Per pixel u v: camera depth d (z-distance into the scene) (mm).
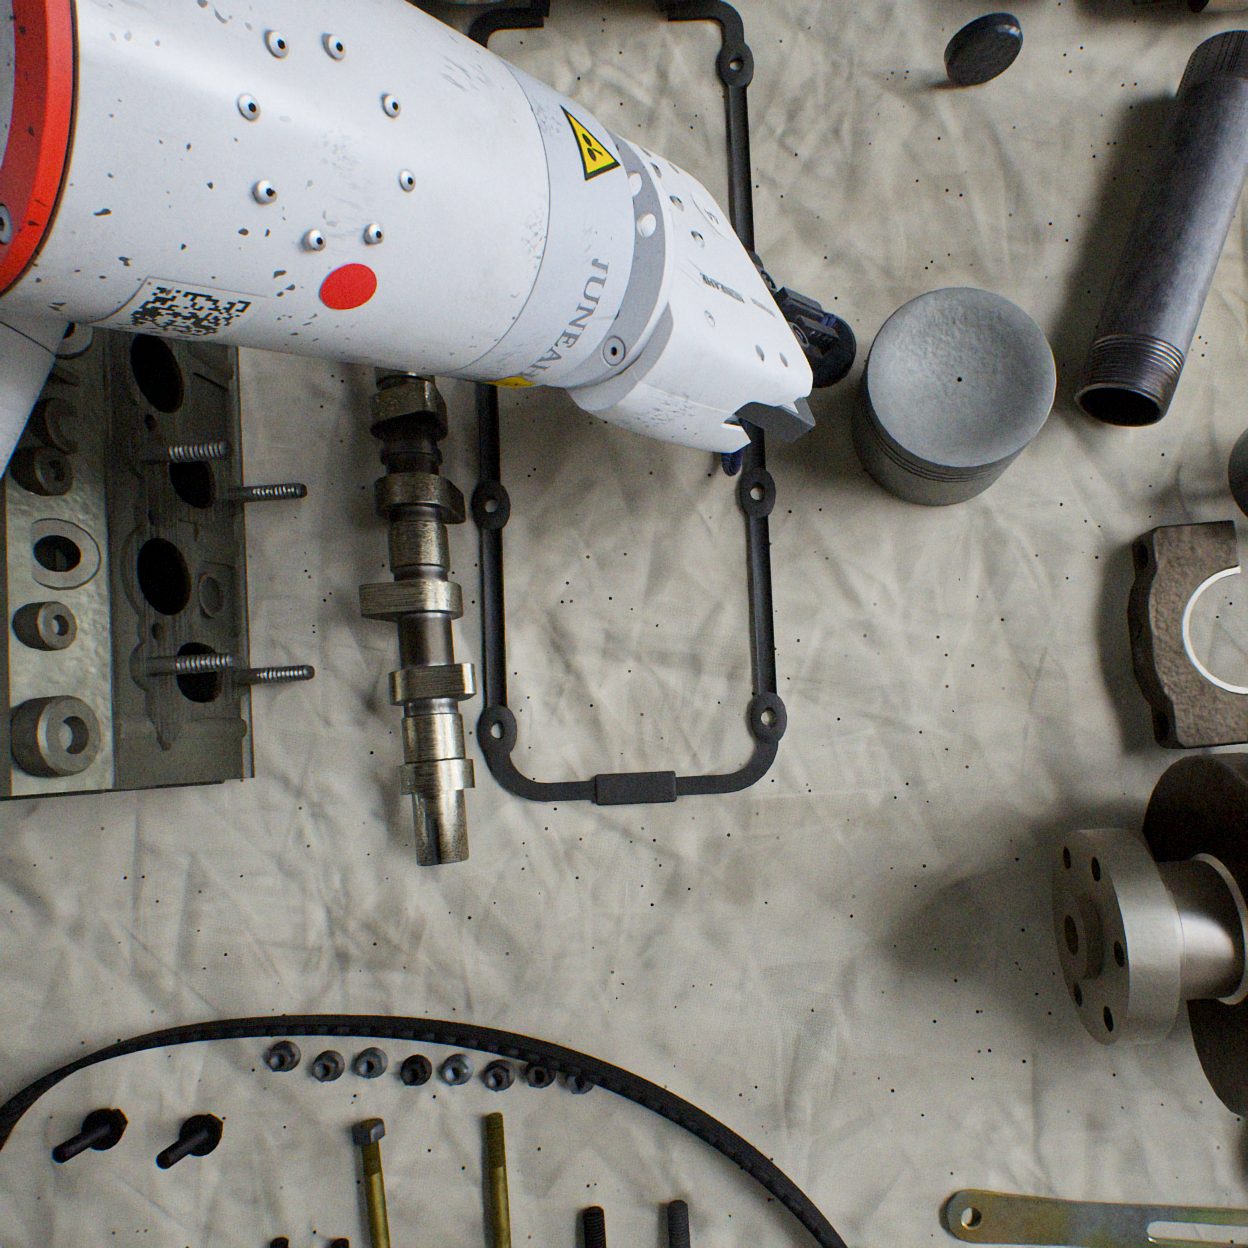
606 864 425
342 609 434
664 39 451
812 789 427
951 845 425
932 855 425
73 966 424
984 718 429
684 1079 419
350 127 163
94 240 142
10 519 315
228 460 431
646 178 254
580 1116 418
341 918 425
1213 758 353
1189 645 410
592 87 450
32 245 138
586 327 241
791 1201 395
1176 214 402
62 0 123
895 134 447
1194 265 400
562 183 213
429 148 179
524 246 207
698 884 425
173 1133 419
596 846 426
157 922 425
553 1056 404
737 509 436
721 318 287
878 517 435
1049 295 442
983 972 421
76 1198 417
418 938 424
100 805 429
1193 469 436
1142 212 415
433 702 395
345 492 438
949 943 422
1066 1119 417
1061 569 433
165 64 136
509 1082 417
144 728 356
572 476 437
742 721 429
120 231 144
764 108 449
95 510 339
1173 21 450
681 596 433
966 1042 419
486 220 196
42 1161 418
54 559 345
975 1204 410
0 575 304
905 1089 418
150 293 157
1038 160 446
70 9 124
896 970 421
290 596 435
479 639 433
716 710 430
